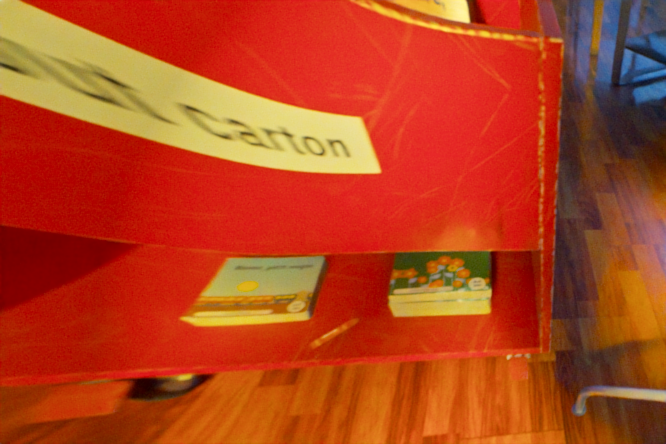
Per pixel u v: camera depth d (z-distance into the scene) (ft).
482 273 2.159
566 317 2.785
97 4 0.954
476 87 1.009
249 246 1.331
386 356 1.980
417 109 1.035
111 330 1.954
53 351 1.883
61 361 1.857
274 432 2.081
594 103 5.241
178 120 1.059
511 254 2.556
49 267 2.072
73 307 2.016
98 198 1.226
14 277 2.016
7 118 1.114
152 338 1.939
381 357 1.977
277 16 0.911
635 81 5.952
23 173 1.199
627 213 3.664
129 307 2.036
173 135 1.084
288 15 0.908
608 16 8.096
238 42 0.946
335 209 1.249
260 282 2.132
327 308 2.138
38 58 1.026
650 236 3.474
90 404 1.942
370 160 1.130
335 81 0.974
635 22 8.013
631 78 5.822
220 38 0.947
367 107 1.018
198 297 2.107
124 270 2.170
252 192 1.181
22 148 1.156
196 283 2.163
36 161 1.173
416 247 1.426
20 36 1.008
